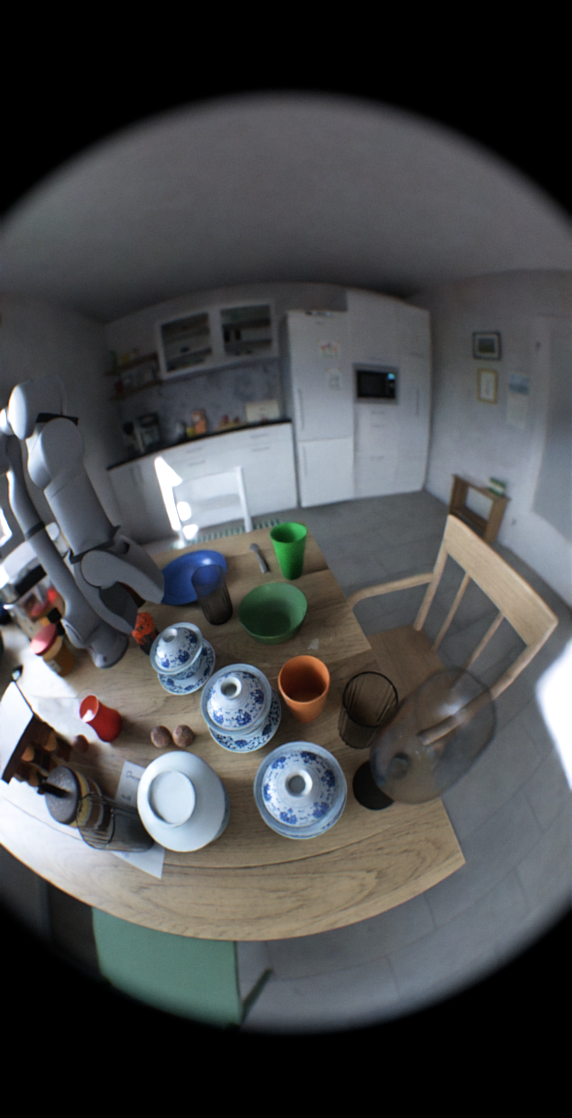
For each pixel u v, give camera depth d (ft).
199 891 0.408
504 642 3.423
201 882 0.444
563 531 3.461
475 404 5.518
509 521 5.369
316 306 6.431
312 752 0.749
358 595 1.806
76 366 3.938
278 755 0.753
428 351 6.180
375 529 7.131
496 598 1.167
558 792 0.971
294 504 8.717
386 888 0.384
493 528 5.681
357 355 6.141
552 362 2.239
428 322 5.546
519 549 5.146
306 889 0.439
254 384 7.699
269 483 7.959
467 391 5.637
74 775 0.550
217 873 0.489
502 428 4.791
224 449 7.064
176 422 7.748
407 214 1.630
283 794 0.598
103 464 6.024
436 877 0.350
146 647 1.325
